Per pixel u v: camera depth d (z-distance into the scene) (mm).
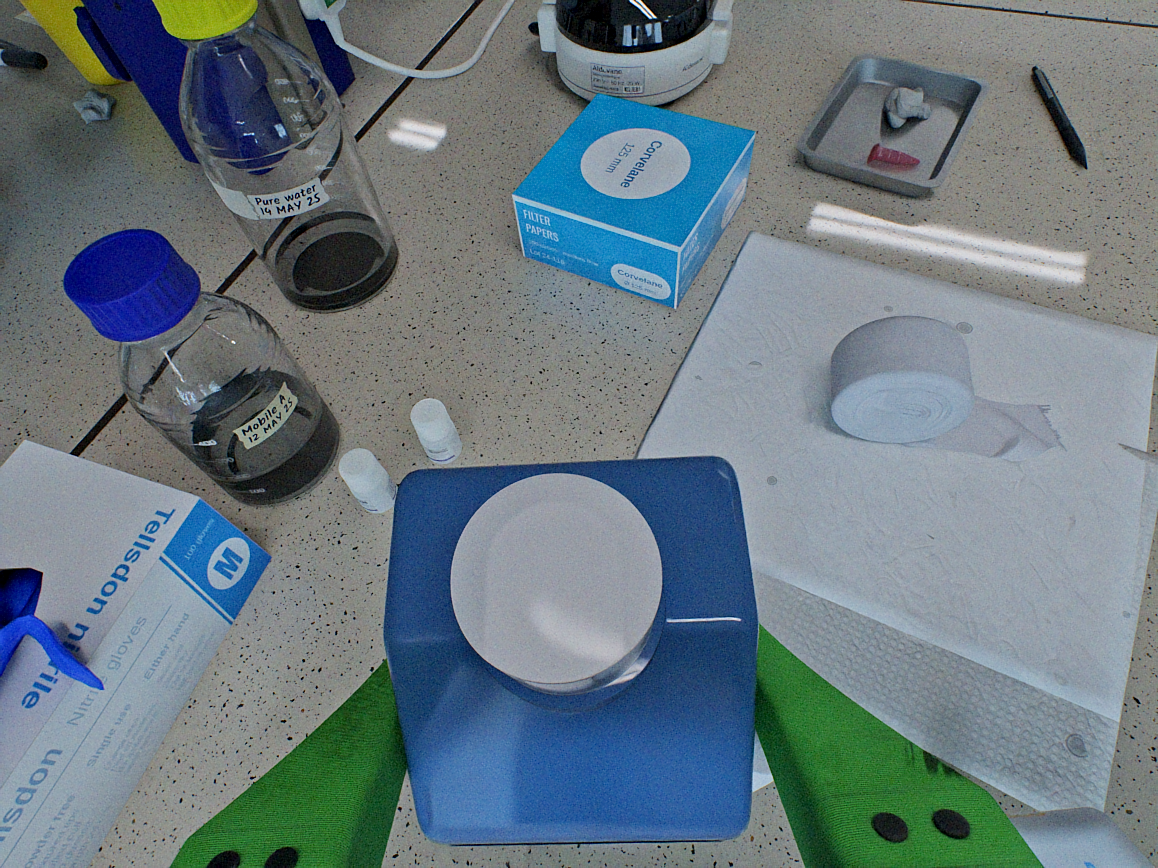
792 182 575
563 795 126
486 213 589
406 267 563
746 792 125
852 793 101
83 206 645
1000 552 392
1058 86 609
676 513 121
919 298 497
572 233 501
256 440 393
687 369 481
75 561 348
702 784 124
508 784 125
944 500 412
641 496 122
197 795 364
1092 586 378
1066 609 373
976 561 391
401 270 561
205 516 369
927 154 574
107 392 520
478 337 516
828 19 698
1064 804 326
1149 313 472
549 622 88
